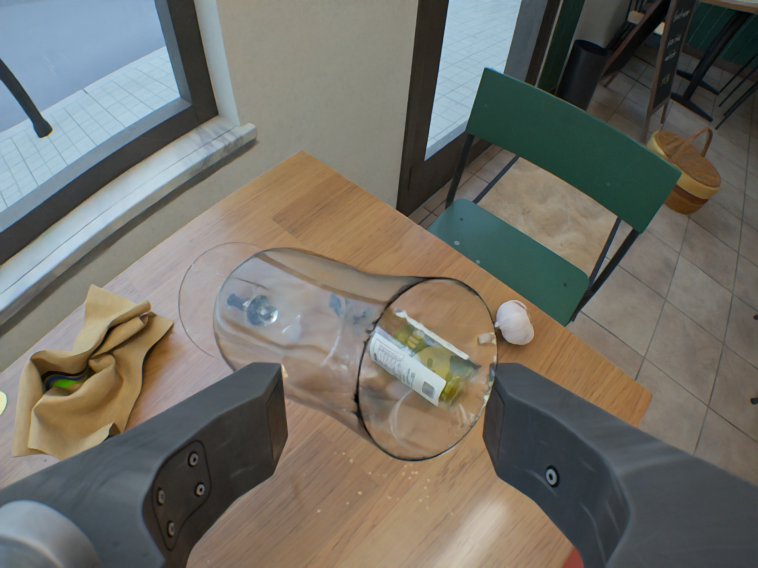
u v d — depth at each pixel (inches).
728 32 78.92
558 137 30.72
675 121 91.18
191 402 3.49
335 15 27.39
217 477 3.26
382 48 34.10
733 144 88.57
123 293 19.52
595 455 2.68
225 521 13.85
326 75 31.06
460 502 14.75
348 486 15.01
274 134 30.77
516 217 64.28
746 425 44.37
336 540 13.77
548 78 78.11
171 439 2.87
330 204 23.56
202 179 27.66
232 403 3.53
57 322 23.10
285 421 4.55
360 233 22.38
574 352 18.68
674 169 24.96
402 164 50.47
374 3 29.47
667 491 2.09
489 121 33.53
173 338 18.26
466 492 14.98
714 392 47.35
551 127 30.61
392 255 21.59
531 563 13.24
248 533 13.67
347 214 23.15
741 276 60.33
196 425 3.11
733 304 56.52
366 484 15.09
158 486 2.44
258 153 30.66
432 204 65.22
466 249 37.02
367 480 15.18
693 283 58.69
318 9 25.81
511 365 4.36
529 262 36.50
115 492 2.16
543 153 32.38
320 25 27.01
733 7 71.50
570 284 35.27
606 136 27.89
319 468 15.37
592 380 17.84
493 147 75.12
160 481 2.49
